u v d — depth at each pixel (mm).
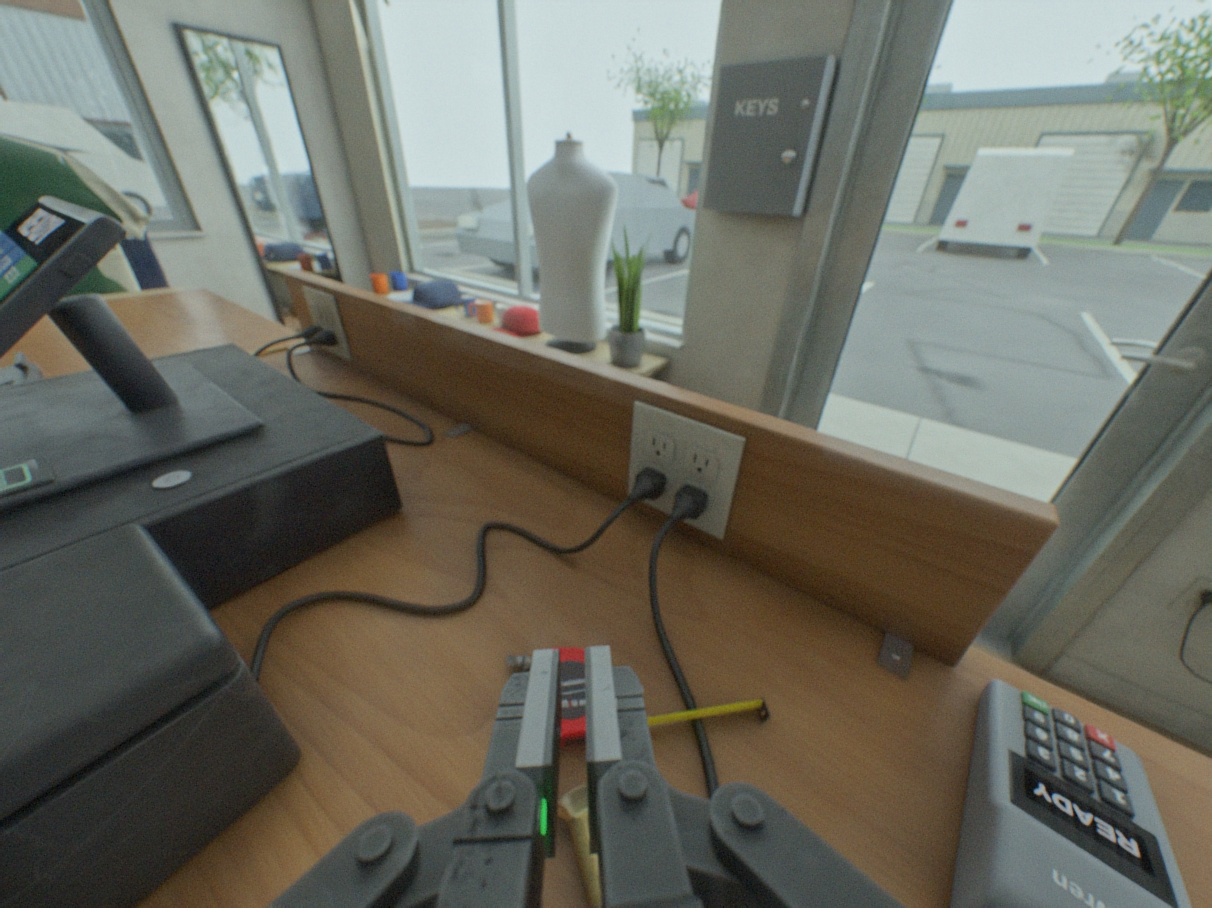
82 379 515
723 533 433
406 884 66
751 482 395
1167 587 1177
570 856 245
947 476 314
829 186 1266
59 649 199
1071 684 1403
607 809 73
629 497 422
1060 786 252
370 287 3011
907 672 343
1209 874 248
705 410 395
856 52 1121
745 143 1281
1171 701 1267
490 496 516
